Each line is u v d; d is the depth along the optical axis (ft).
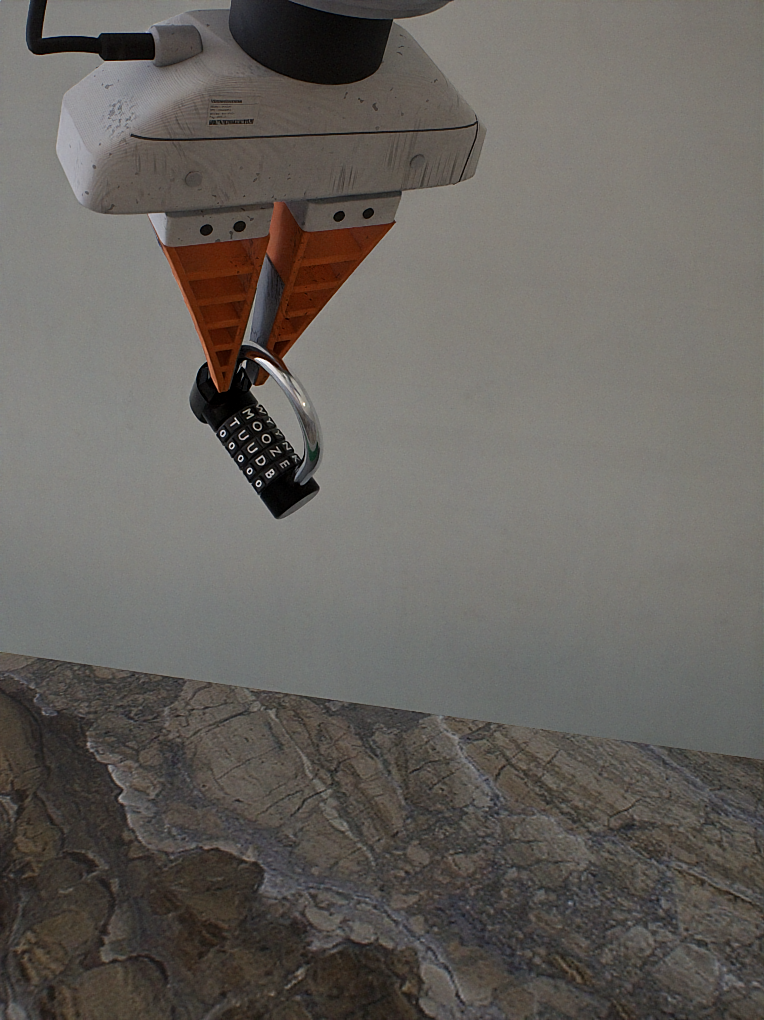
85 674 1.261
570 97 1.720
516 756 1.133
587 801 1.067
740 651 2.117
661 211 1.769
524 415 1.994
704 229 1.766
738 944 0.899
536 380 1.957
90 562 2.402
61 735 1.151
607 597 2.131
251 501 2.225
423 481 2.108
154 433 2.204
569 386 1.947
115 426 2.218
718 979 0.864
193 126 0.926
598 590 2.129
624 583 2.108
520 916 0.925
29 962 0.867
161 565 2.358
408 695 2.364
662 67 1.668
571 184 1.783
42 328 2.151
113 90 0.936
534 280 1.872
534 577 2.150
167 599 2.399
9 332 2.173
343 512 2.185
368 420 2.075
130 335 2.111
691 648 2.140
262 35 0.911
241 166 0.990
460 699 2.335
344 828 1.024
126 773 1.094
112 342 2.128
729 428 1.913
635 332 1.873
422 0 0.821
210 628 2.408
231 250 1.156
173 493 2.262
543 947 0.893
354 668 2.364
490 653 2.260
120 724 1.171
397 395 2.036
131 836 1.008
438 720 1.190
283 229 1.178
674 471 1.975
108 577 2.410
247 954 0.880
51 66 1.897
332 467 2.142
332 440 2.114
